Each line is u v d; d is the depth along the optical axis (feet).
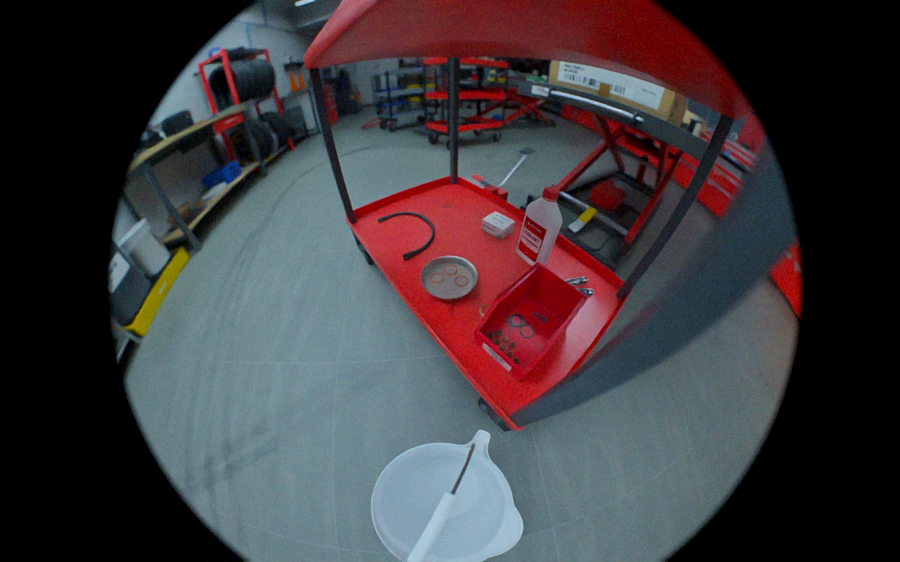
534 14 0.396
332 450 1.680
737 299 0.168
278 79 7.520
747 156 3.314
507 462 1.688
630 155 4.148
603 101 1.783
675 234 4.227
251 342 2.335
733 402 1.606
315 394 2.028
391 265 2.165
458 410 2.022
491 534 0.858
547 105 16.676
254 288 2.937
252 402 1.844
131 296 1.811
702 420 1.602
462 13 0.458
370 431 1.847
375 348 2.427
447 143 6.385
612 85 1.719
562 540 1.133
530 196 3.926
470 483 1.518
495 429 1.898
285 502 1.239
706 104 0.603
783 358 1.714
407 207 2.852
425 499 1.417
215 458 1.296
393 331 2.574
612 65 0.824
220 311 2.606
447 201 2.949
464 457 1.408
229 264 3.319
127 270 1.725
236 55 3.569
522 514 1.354
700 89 0.448
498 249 2.330
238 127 5.068
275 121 6.527
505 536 0.807
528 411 0.941
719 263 0.181
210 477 1.126
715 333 2.392
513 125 9.409
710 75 0.270
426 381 2.209
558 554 1.042
